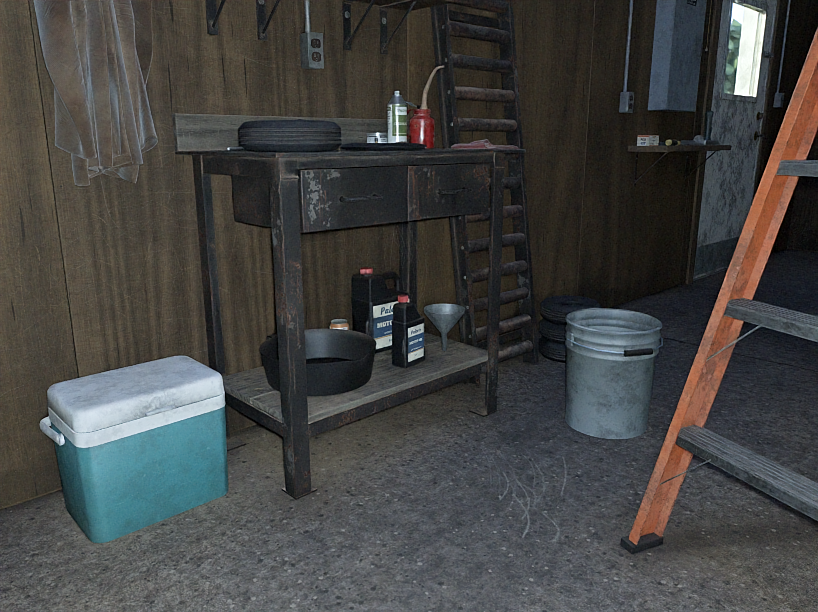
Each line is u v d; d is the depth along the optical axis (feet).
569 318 7.180
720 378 4.736
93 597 4.447
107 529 5.032
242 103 6.322
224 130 6.159
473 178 6.558
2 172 5.045
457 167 6.366
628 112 11.003
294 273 5.229
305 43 6.562
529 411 7.495
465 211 6.559
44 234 5.323
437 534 5.152
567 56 9.818
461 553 4.914
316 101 6.899
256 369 6.785
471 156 6.469
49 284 5.415
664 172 12.633
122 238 5.759
